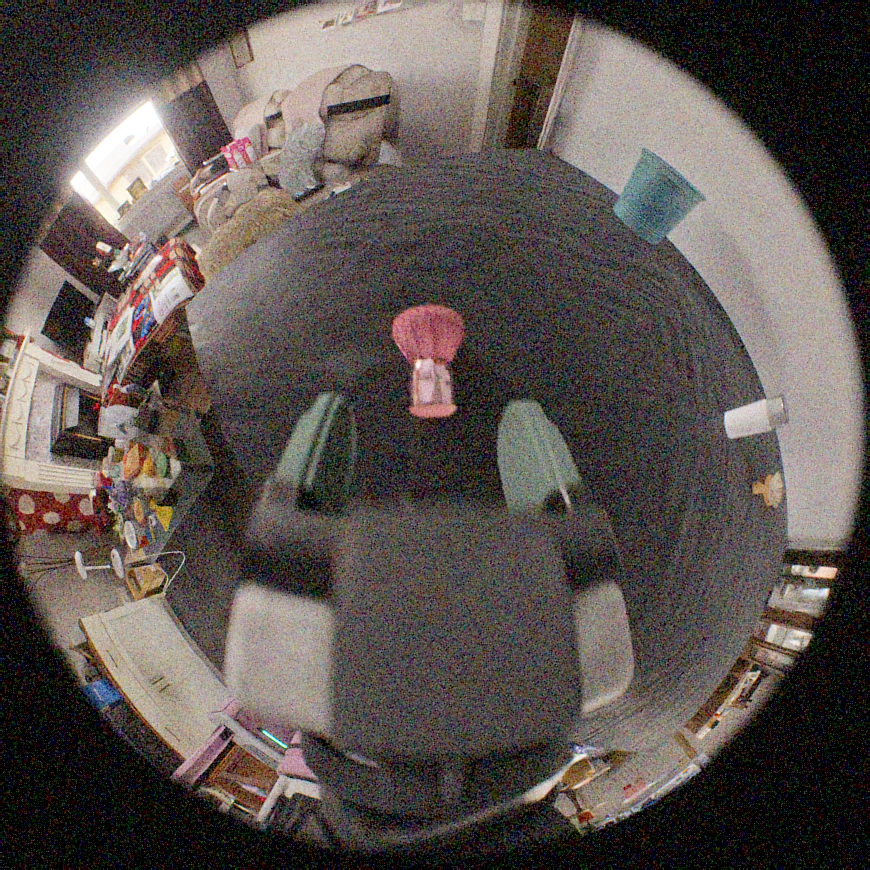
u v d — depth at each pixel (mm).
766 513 167
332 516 52
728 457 192
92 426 726
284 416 195
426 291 219
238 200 670
